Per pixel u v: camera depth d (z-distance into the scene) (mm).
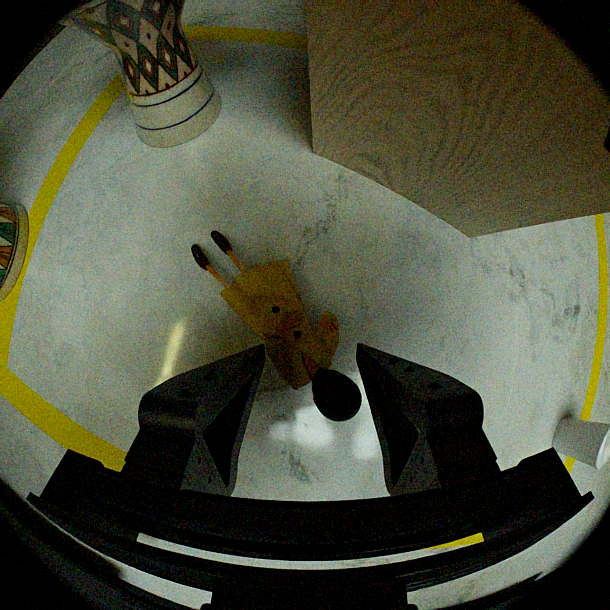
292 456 176
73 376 167
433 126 111
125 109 195
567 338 207
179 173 191
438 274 199
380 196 202
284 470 175
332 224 196
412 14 54
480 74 65
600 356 211
